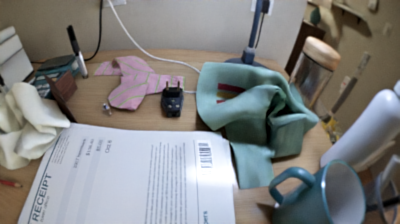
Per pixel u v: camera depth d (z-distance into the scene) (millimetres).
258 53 448
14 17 373
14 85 188
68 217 153
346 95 686
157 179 191
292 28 352
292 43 390
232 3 348
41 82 311
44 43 473
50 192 174
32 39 455
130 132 242
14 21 386
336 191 101
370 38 405
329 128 832
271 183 142
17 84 188
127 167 203
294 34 365
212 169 196
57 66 338
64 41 472
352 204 71
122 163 207
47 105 241
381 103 65
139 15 407
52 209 158
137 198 175
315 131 232
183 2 368
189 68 380
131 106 274
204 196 173
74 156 214
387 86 328
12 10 350
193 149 218
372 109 82
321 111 1162
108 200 172
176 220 155
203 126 257
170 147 222
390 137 52
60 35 453
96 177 193
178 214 160
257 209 160
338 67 875
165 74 363
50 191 175
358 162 103
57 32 444
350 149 118
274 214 144
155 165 204
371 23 339
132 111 286
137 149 221
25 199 169
